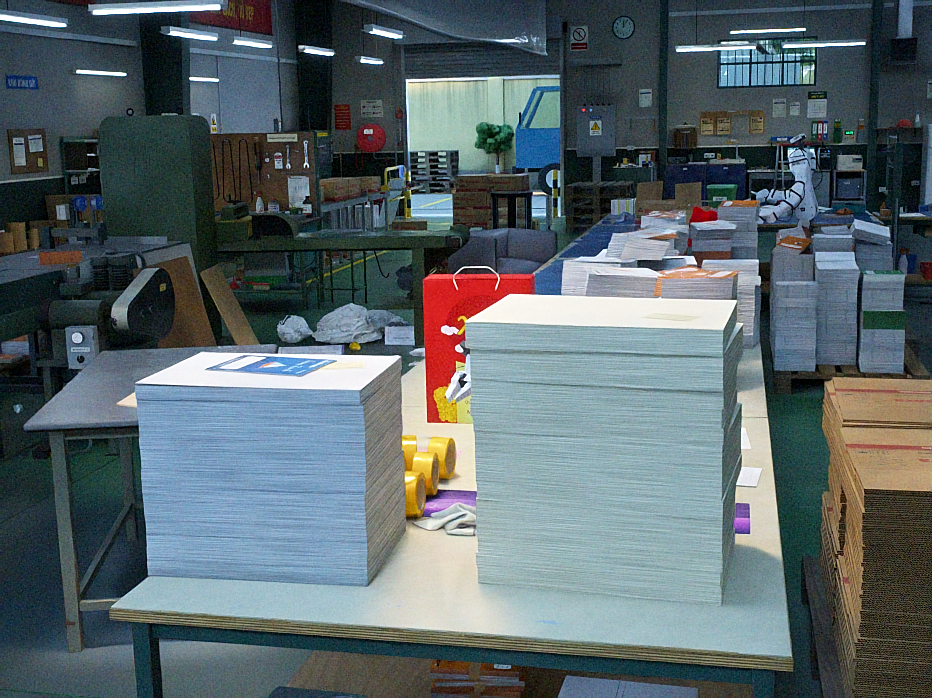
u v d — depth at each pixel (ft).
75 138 46.539
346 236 30.136
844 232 26.031
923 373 23.873
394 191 64.558
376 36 69.710
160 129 27.581
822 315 24.698
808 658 12.618
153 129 27.588
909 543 9.814
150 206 27.916
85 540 16.706
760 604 7.815
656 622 7.572
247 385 8.203
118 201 27.928
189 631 8.063
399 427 9.115
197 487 8.346
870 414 12.013
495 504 8.124
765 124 65.938
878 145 64.880
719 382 7.431
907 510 9.769
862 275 24.586
